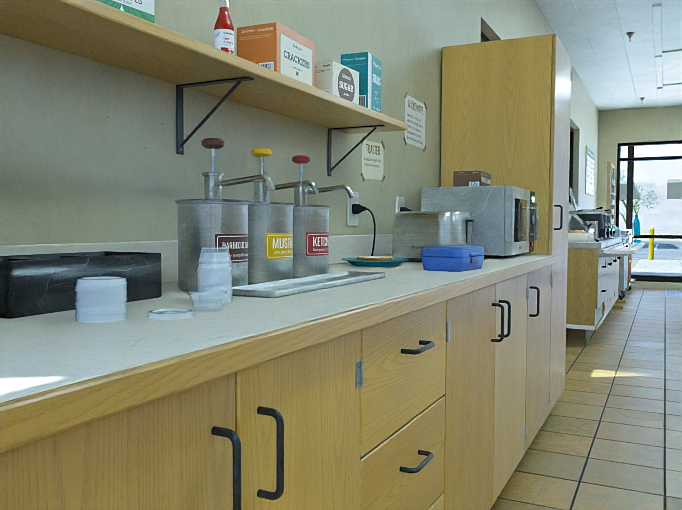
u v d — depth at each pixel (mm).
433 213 2421
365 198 2614
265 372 909
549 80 3174
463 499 1852
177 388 693
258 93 1694
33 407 534
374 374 1255
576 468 2826
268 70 1518
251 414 881
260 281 1514
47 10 1041
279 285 1467
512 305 2389
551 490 2590
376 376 1264
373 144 2667
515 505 2450
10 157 1196
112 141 1415
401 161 2959
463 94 3364
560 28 6561
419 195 3186
